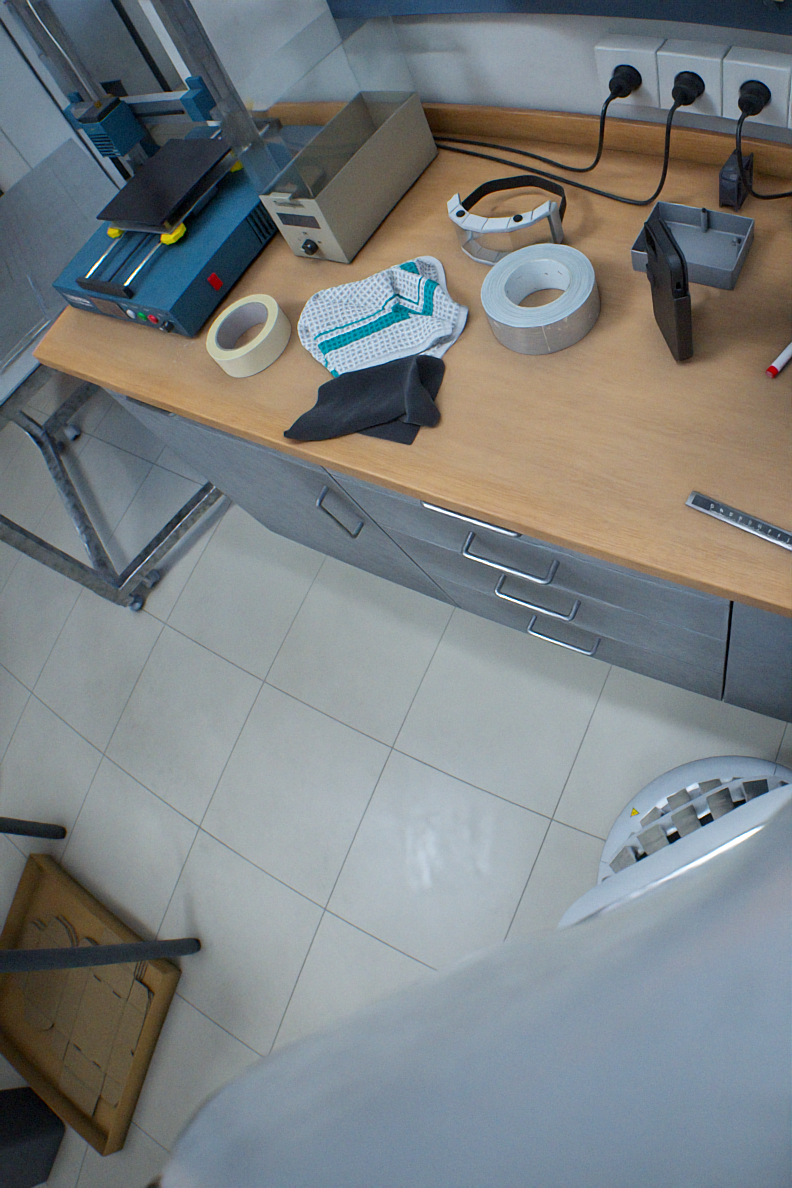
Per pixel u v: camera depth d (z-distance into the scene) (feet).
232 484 4.229
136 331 2.841
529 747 4.654
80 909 4.084
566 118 2.986
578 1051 0.232
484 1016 0.302
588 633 3.991
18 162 4.745
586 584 3.078
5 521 3.846
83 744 4.754
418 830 4.416
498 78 2.933
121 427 6.322
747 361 2.442
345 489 3.186
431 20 2.711
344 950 4.028
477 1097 0.221
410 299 2.658
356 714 4.819
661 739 4.627
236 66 3.227
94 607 5.357
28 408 6.662
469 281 2.733
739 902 0.311
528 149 3.137
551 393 2.437
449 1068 0.251
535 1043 0.249
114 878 4.230
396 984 3.920
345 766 4.641
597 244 2.773
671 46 2.472
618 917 0.431
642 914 0.390
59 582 5.506
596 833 4.361
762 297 2.577
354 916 4.141
